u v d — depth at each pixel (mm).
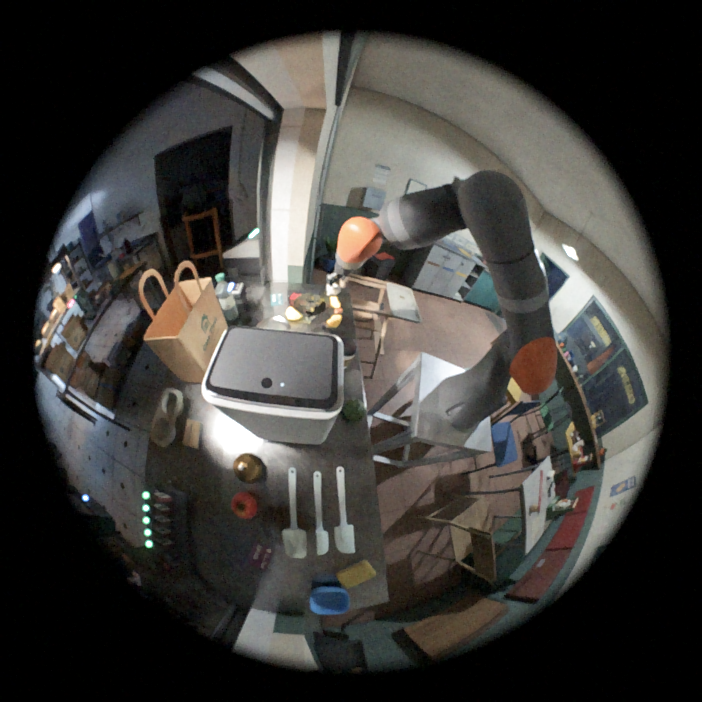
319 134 303
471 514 706
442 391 627
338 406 237
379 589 193
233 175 1099
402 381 906
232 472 335
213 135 1133
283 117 214
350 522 330
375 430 1433
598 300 894
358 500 372
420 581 589
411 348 2098
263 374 226
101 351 820
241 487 320
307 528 299
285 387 224
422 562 728
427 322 2501
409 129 1044
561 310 1768
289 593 151
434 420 576
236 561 177
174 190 1281
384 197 1896
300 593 158
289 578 188
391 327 2236
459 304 3202
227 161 2271
